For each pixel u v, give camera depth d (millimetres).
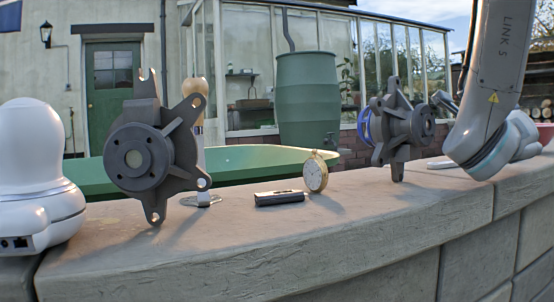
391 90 459
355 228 309
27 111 233
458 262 430
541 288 596
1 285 185
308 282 290
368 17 3460
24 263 216
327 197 411
